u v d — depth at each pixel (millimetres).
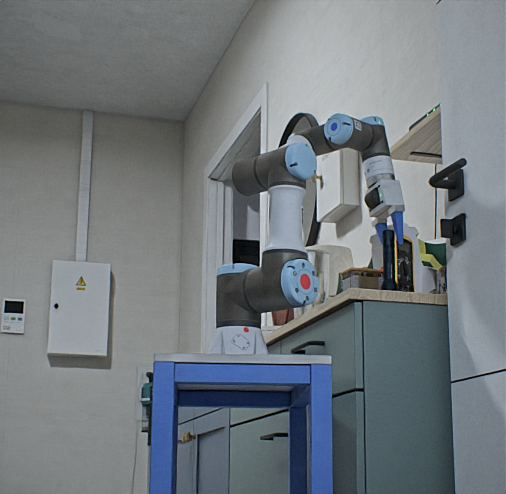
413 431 1951
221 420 3015
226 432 2945
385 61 3046
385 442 1930
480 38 1957
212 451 3130
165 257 5930
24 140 5865
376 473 1911
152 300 5850
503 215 1824
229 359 1757
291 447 2134
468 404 1888
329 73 3549
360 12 3289
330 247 2868
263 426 2528
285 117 4042
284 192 1952
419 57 2803
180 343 5778
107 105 5924
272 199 1965
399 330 1991
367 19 3221
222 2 4706
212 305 5188
